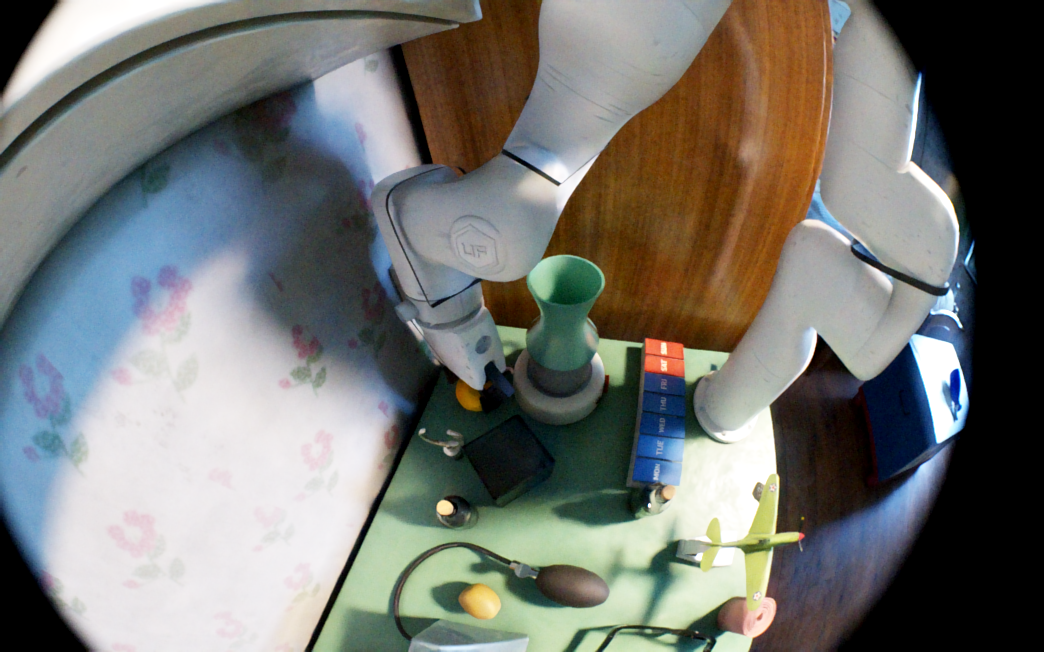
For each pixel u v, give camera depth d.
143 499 0.091
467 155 0.369
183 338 0.144
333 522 0.288
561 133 0.203
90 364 0.074
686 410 0.349
